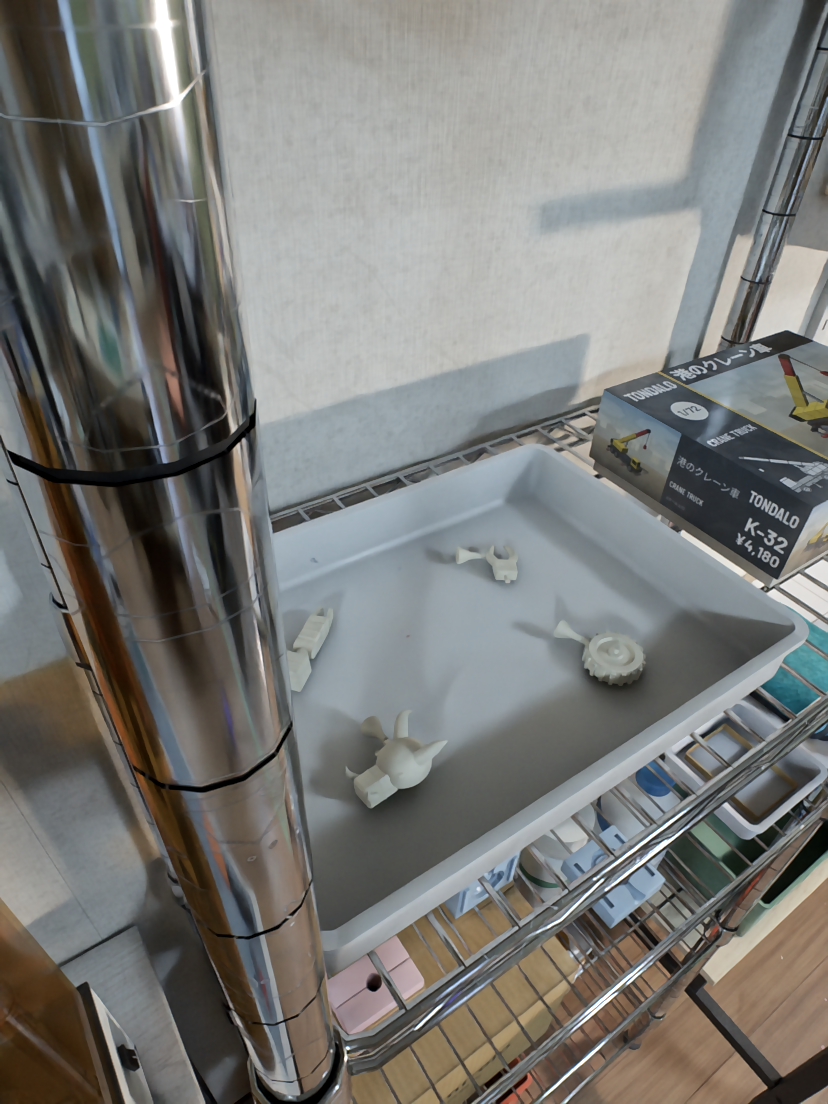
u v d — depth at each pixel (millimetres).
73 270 51
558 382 543
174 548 70
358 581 394
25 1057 280
